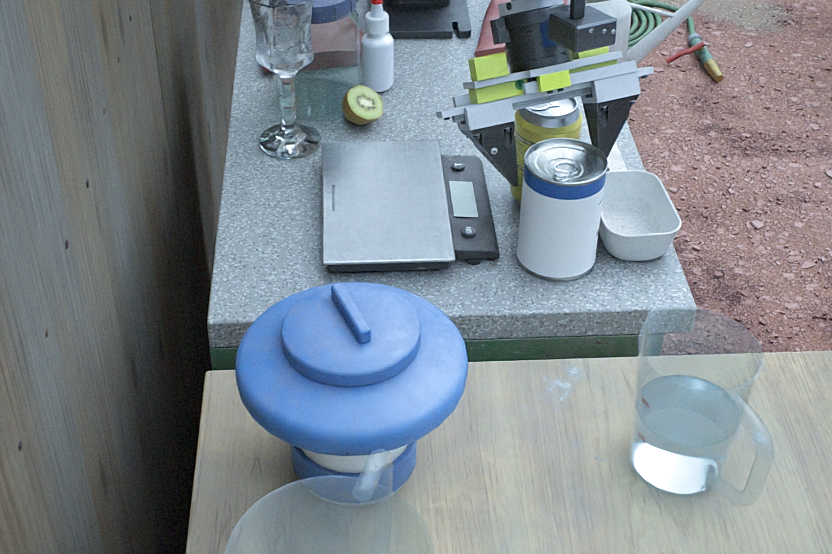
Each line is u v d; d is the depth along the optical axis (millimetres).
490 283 1146
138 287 1314
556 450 1007
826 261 2630
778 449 1012
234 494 966
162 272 1506
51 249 949
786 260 2630
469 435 1019
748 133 3034
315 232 1206
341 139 1341
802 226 2730
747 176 2883
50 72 964
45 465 915
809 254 2649
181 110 1723
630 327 1133
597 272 1162
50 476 929
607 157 1131
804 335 2437
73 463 993
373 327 886
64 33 1023
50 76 964
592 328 1131
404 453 948
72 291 1010
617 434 1022
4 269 818
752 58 3335
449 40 1525
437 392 879
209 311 1110
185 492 1646
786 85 3221
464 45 1515
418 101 1407
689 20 3470
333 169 1255
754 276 2586
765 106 3126
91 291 1094
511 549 927
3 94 834
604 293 1137
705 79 3243
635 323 1130
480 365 1087
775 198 2813
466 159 1286
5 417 804
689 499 968
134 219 1321
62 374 958
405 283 1145
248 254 1177
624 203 1241
